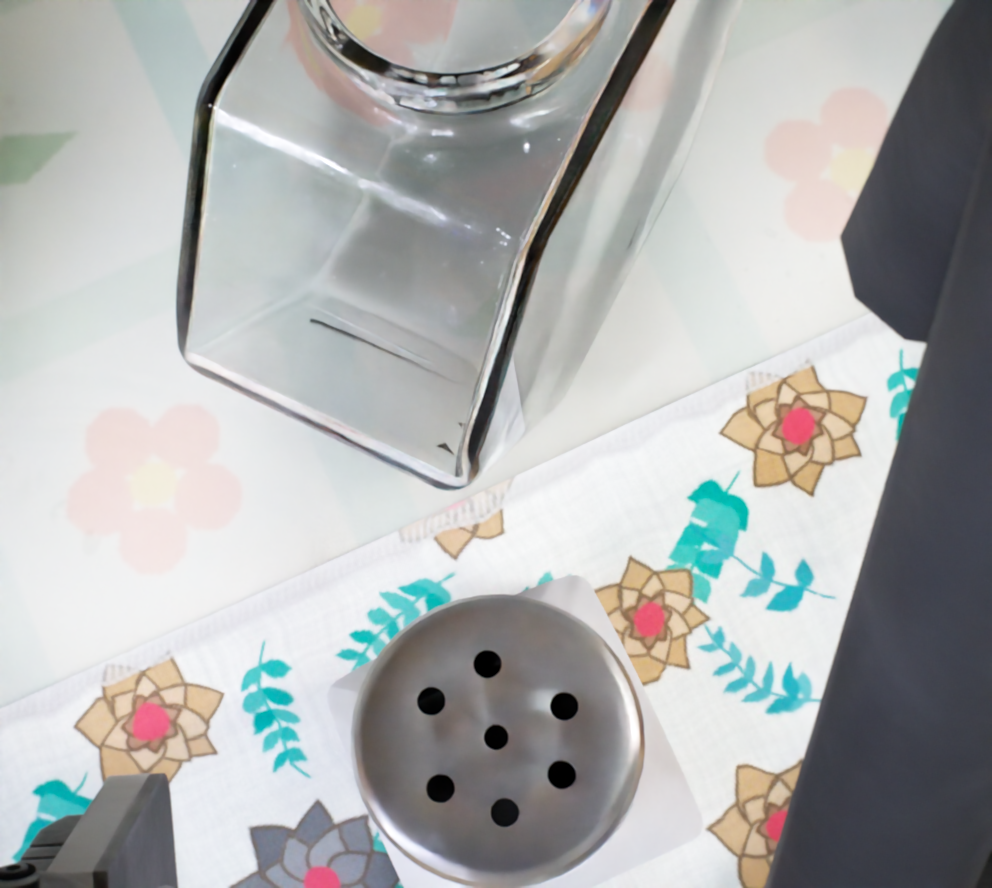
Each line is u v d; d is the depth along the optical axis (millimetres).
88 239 374
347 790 345
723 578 350
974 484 52
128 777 227
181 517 360
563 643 253
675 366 361
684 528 352
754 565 350
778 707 344
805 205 367
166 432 364
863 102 371
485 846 247
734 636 347
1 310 372
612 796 247
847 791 65
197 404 365
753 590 349
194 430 364
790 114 371
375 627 352
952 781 62
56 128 380
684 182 369
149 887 217
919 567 56
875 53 373
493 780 249
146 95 381
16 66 384
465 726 251
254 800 346
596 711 250
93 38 384
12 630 357
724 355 361
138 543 359
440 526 355
